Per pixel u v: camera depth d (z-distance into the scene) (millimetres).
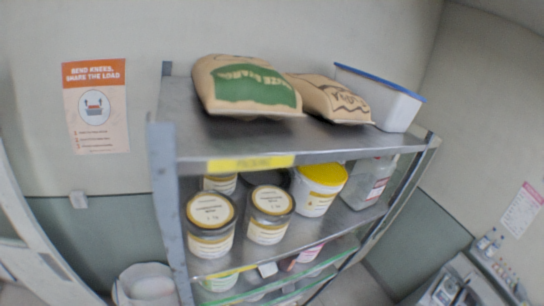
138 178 876
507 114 872
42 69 407
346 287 1961
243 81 414
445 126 1436
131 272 1052
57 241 746
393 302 1774
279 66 920
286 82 492
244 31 760
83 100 573
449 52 1282
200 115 430
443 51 1335
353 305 1750
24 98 393
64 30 398
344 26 942
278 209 590
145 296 1013
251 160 338
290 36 858
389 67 1270
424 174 1650
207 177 718
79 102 566
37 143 509
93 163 718
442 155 1477
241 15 716
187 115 415
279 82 468
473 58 1079
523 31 525
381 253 2054
